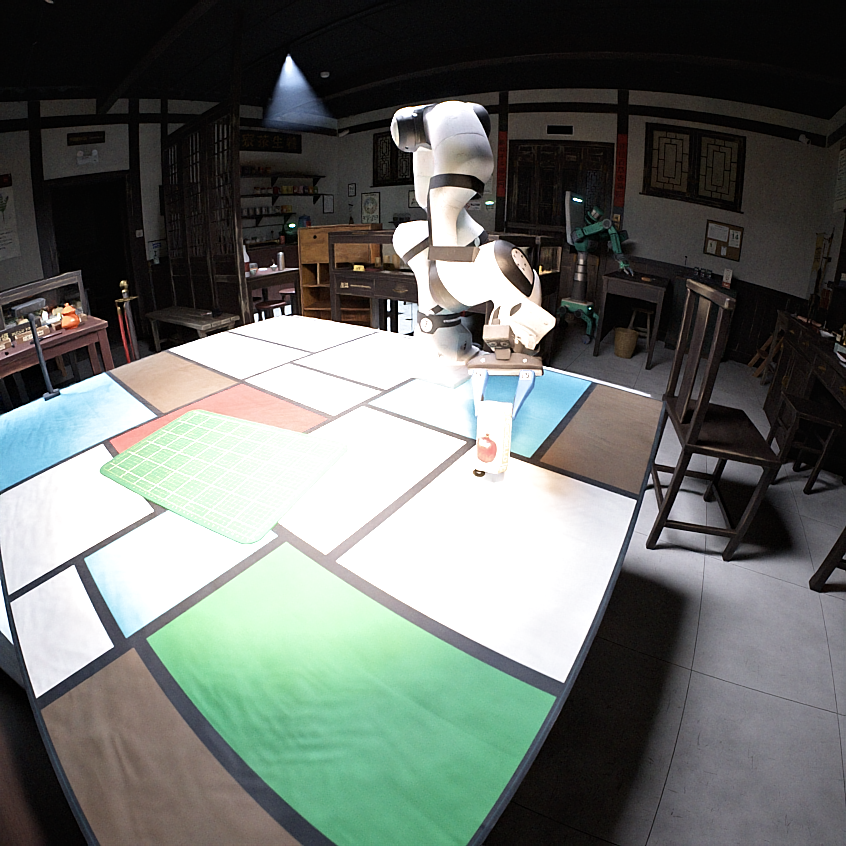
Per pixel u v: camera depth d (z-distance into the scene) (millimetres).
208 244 3026
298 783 255
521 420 871
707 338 3788
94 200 6250
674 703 879
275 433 796
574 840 589
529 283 662
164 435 777
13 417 845
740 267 3538
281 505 599
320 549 526
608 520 580
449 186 655
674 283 4085
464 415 888
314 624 418
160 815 200
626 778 710
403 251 1025
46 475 618
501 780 265
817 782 531
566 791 707
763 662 923
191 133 2655
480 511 605
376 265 2809
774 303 3438
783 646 954
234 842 197
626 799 659
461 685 356
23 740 308
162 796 216
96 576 429
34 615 346
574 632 408
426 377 1050
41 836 196
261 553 511
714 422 1392
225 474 664
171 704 301
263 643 387
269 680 348
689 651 1030
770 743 680
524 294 672
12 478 593
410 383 1043
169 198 3212
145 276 4101
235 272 2970
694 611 1170
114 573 441
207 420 841
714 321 3672
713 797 602
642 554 1451
